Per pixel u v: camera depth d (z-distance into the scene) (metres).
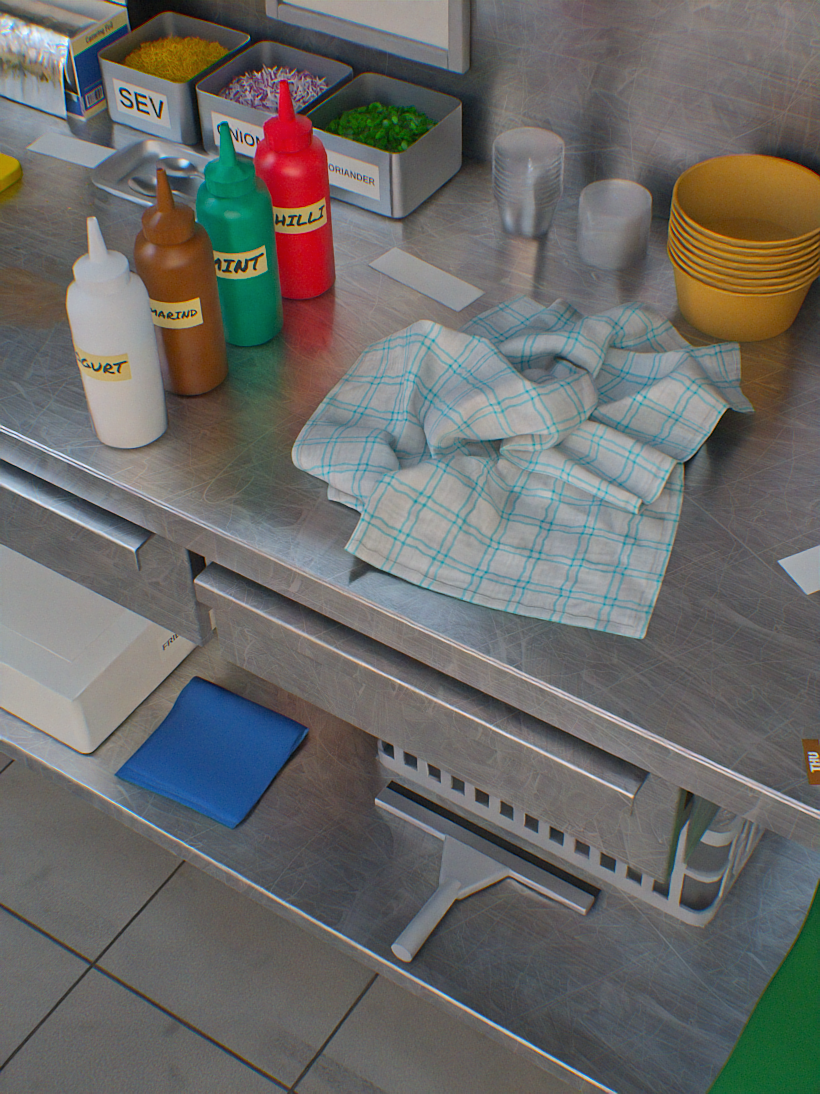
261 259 1.235
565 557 1.109
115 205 1.445
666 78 1.317
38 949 1.916
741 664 1.038
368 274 1.359
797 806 0.963
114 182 1.467
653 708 1.014
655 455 1.144
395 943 1.488
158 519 1.179
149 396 1.176
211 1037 1.829
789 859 1.574
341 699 1.231
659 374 1.218
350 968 1.889
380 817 1.621
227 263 1.229
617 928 1.523
